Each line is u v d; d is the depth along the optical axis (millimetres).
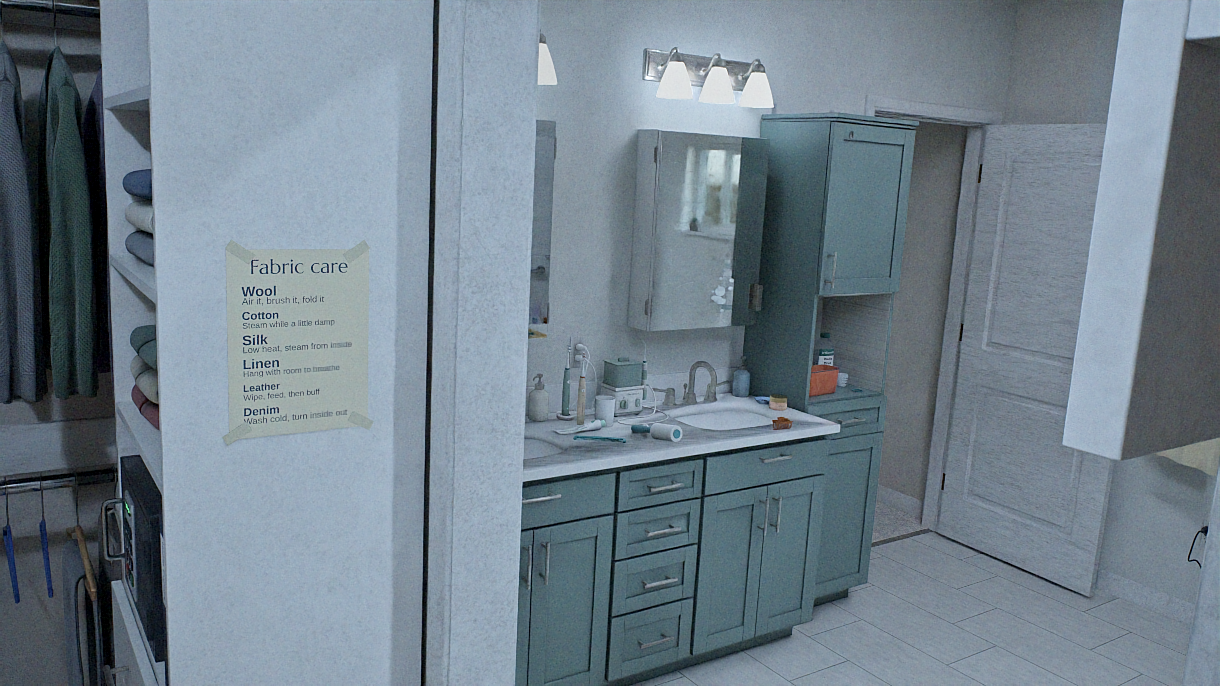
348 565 1528
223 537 1409
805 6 3707
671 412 3462
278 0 1319
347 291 1446
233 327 1363
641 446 3007
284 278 1390
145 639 1619
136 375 1662
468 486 1532
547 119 3170
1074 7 4196
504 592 1607
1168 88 265
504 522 1582
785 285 3619
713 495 3162
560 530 2833
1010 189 4346
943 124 4798
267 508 1438
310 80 1362
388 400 1516
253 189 1346
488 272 1484
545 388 3329
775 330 3678
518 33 1441
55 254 1780
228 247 1339
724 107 3574
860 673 3408
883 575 4274
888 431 5200
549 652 2900
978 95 4381
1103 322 284
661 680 3294
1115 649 3680
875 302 3800
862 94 3964
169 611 1384
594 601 2953
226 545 1413
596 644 2988
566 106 3201
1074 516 4155
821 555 3756
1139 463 4069
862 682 3347
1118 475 4149
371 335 1481
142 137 1731
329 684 1546
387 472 1537
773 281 3672
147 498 1586
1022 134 4277
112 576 2076
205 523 1391
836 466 3711
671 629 3166
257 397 1399
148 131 1734
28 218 1738
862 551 3882
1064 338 4155
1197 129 274
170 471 1351
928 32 4120
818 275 3477
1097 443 288
